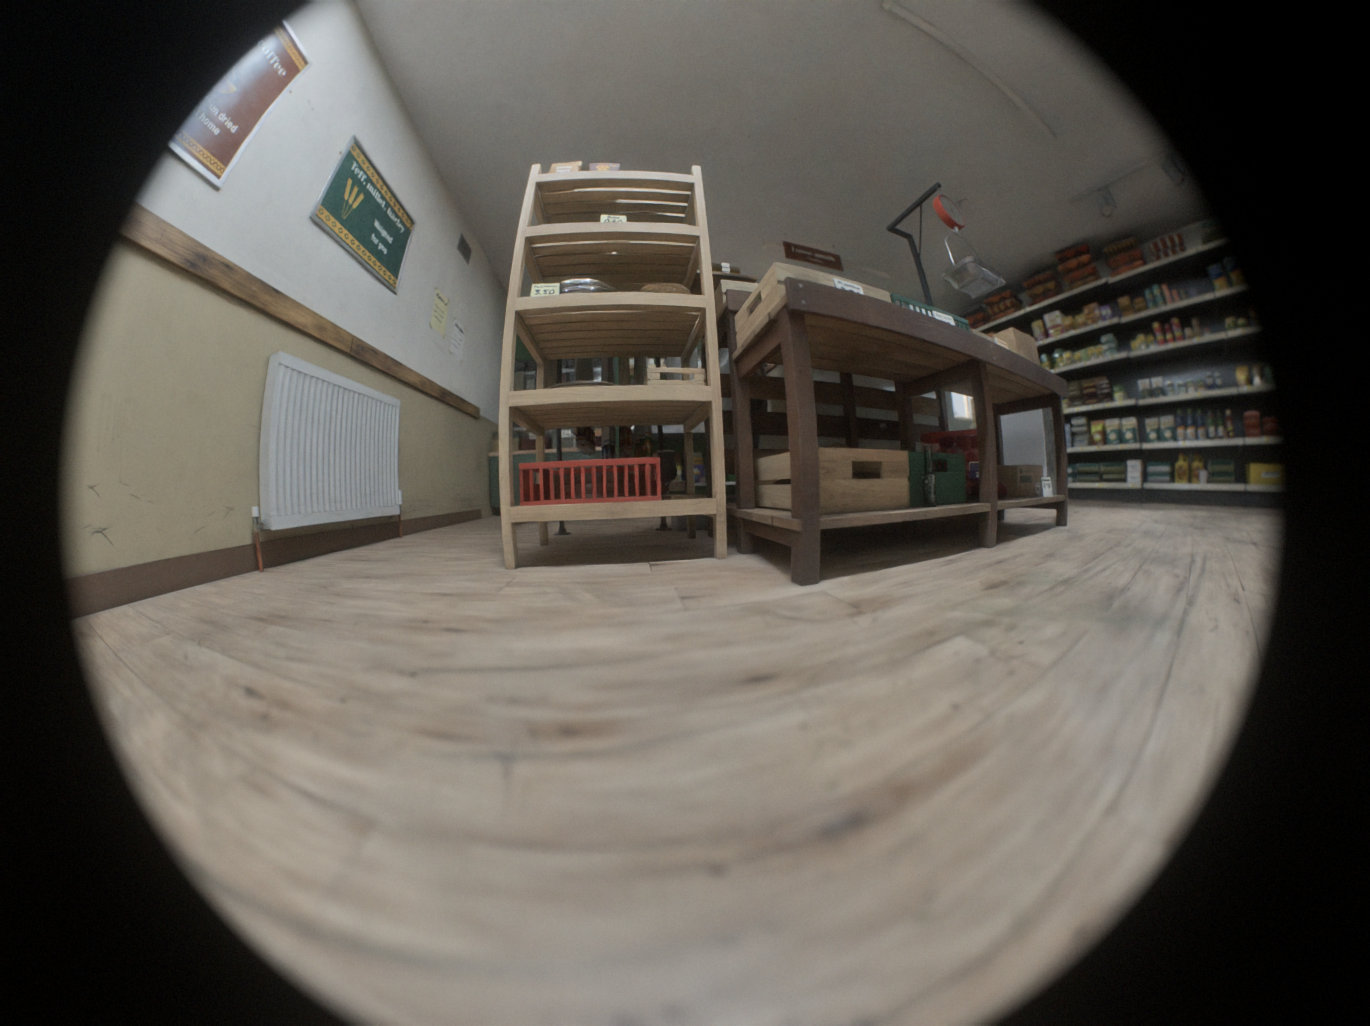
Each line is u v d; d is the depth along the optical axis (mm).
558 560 974
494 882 94
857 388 1443
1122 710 92
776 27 581
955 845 87
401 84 573
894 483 731
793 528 648
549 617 517
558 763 203
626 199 959
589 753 218
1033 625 288
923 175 1343
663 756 217
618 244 927
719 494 922
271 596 421
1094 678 146
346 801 109
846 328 690
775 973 51
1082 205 779
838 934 63
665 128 1326
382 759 161
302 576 604
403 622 438
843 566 754
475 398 2570
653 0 472
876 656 330
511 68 741
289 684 200
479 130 1095
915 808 125
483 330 2605
